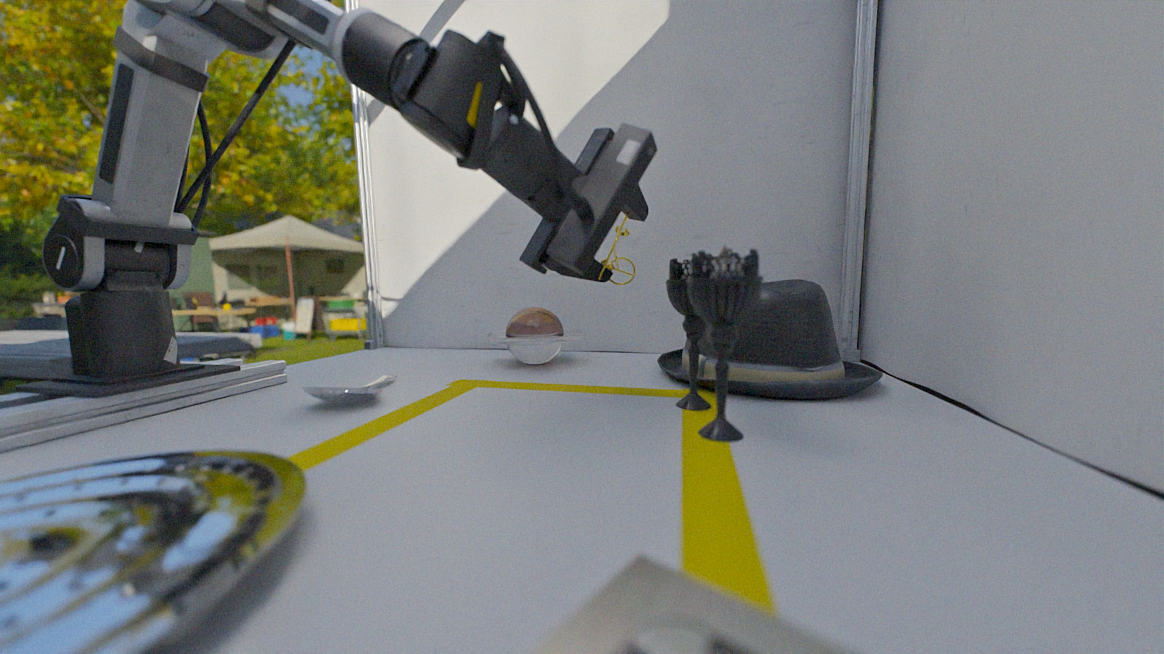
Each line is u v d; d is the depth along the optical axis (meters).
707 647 0.122
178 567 0.166
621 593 0.143
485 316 0.849
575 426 0.370
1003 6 0.366
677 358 0.653
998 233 0.364
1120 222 0.256
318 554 0.199
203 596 0.145
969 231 0.406
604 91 0.727
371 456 0.314
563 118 0.753
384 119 0.859
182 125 0.423
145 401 0.431
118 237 0.415
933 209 0.463
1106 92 0.265
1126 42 0.254
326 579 0.181
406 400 0.470
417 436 0.354
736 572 0.179
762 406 0.417
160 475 0.254
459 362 0.702
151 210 0.434
